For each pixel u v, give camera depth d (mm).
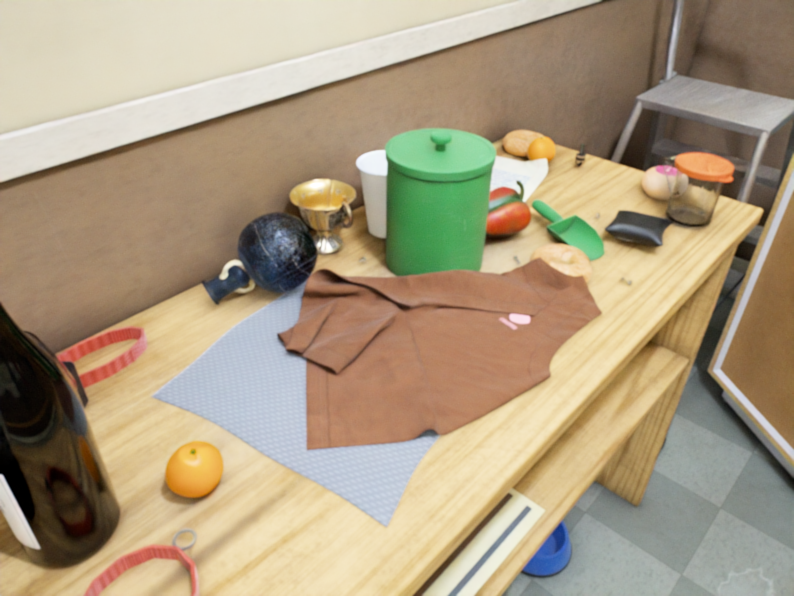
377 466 628
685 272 919
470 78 1163
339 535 566
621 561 1403
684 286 890
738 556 1416
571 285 866
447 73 1107
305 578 533
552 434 672
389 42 959
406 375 715
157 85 725
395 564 544
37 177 668
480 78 1186
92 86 672
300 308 833
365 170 918
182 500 594
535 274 886
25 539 513
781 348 1543
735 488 1565
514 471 628
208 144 806
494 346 773
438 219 817
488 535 928
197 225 843
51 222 697
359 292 833
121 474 617
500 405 694
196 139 790
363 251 954
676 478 1587
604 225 1028
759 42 1850
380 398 700
